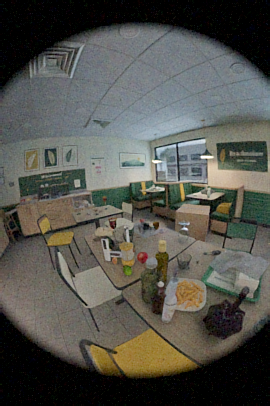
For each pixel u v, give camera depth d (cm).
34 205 237.3
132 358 27.2
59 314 75.0
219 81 98.2
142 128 336.8
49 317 66.8
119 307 97.6
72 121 223.3
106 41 48.5
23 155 236.4
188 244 90.3
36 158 264.1
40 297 88.3
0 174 196.6
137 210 458.2
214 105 169.7
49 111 152.5
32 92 85.7
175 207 312.5
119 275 63.2
